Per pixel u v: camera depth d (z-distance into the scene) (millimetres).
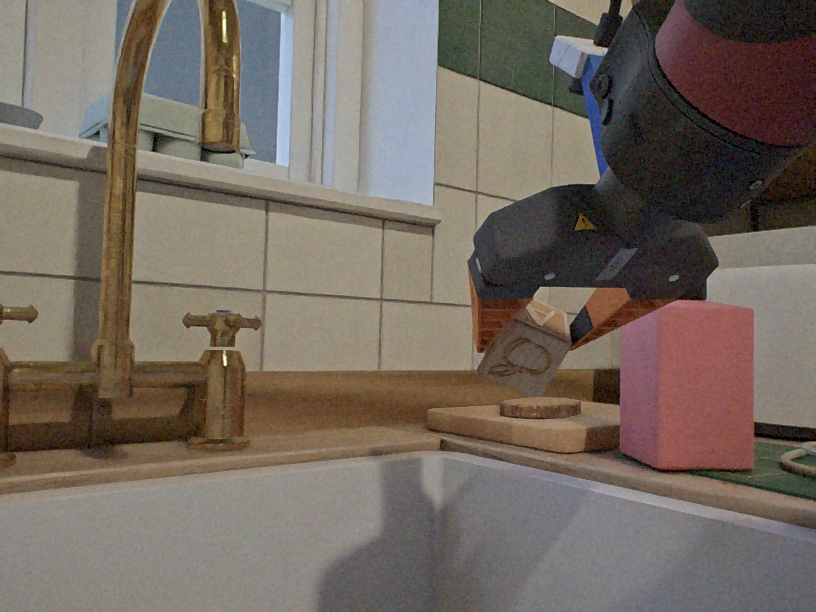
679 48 281
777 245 930
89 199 611
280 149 1004
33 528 429
